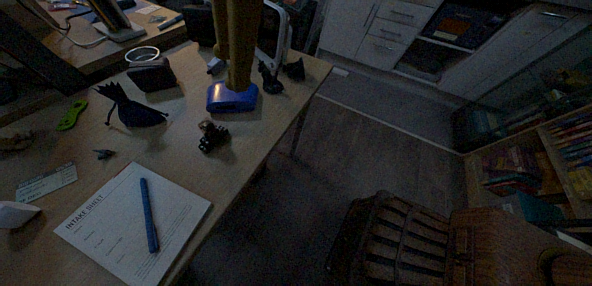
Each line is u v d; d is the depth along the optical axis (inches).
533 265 12.58
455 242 16.51
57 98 15.73
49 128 13.61
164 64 15.55
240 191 11.85
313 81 19.52
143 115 13.25
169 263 8.92
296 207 38.93
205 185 11.73
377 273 21.03
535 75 45.39
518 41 42.68
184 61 20.22
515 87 49.11
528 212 31.80
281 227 36.32
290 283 31.05
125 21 18.67
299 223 37.01
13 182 11.05
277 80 18.62
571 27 37.42
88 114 14.68
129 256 8.98
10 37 12.26
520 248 13.27
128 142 13.32
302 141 49.94
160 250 9.22
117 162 12.30
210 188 11.63
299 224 36.89
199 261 32.07
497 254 13.43
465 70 52.12
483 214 15.98
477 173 43.23
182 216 10.25
